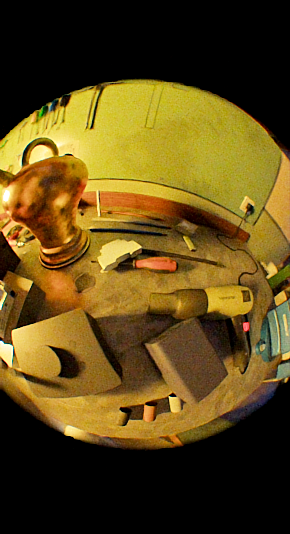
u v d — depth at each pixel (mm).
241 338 107
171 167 283
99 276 205
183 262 263
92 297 175
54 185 83
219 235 423
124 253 213
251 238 466
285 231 285
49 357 54
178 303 144
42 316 128
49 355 56
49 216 118
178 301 145
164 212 436
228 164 201
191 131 137
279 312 102
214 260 291
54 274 187
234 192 289
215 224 437
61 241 184
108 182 361
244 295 132
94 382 56
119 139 197
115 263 203
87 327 95
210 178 281
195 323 95
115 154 250
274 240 397
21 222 90
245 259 346
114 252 214
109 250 218
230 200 327
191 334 87
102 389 52
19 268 170
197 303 139
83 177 121
